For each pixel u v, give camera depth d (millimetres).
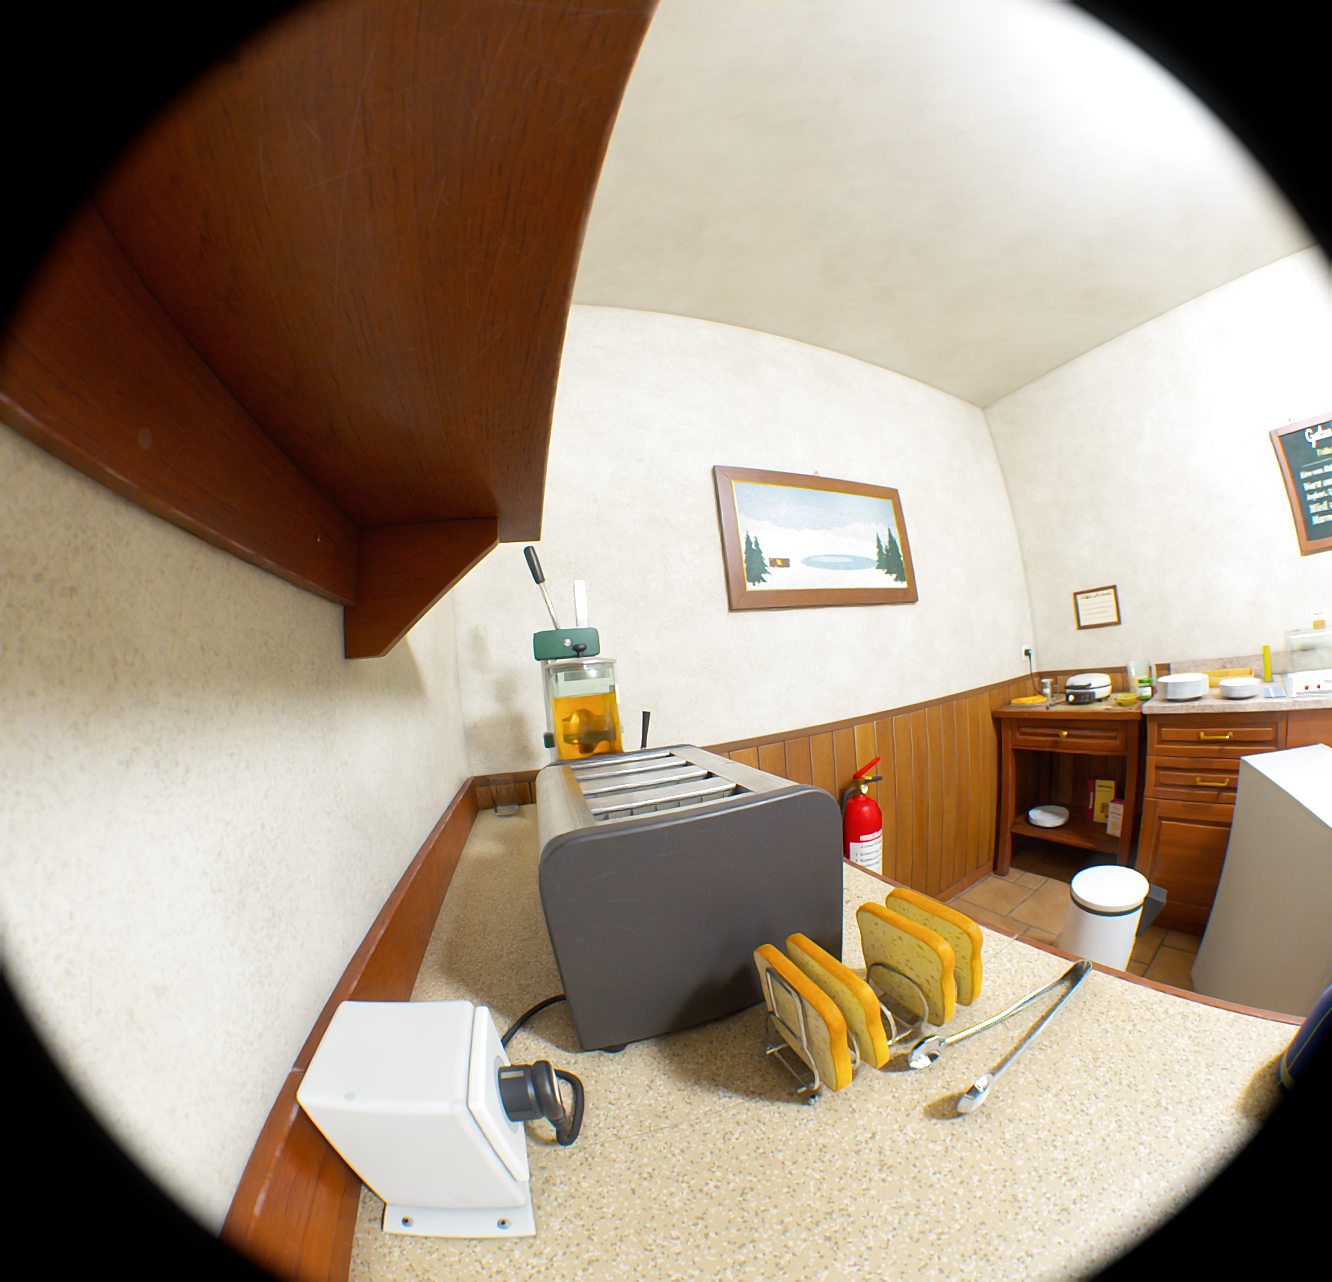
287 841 220
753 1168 144
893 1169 119
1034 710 1546
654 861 289
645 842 288
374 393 202
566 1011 319
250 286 91
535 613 1176
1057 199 591
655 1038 282
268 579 237
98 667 78
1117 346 1145
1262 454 630
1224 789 673
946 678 1676
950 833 1632
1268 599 727
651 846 289
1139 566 1343
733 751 1326
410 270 127
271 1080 96
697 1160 155
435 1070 133
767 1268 68
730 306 1373
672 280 1220
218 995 97
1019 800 1839
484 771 1094
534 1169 140
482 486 366
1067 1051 151
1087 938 743
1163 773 910
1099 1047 137
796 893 323
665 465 1338
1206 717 766
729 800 339
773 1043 263
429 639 787
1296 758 382
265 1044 110
